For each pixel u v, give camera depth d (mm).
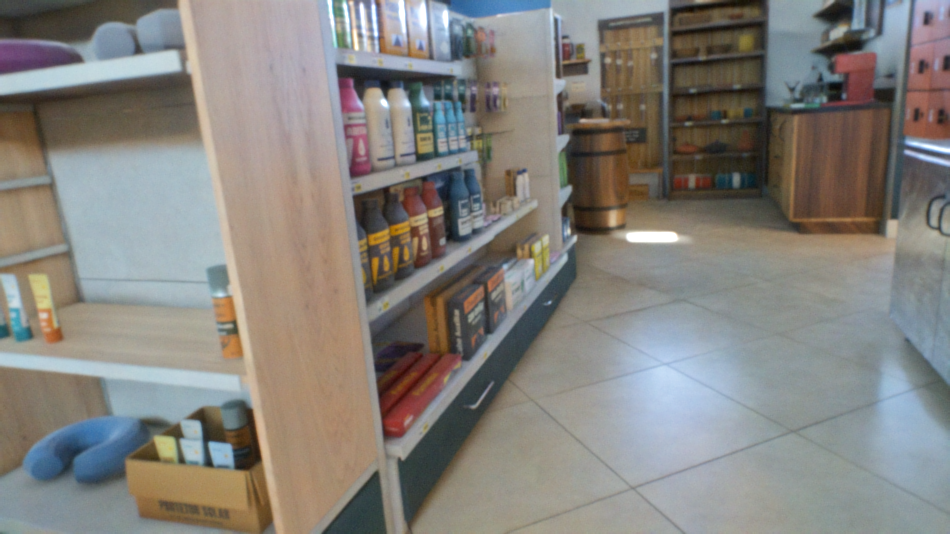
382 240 1524
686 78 6200
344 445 1271
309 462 1156
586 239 4749
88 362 1162
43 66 1181
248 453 1344
